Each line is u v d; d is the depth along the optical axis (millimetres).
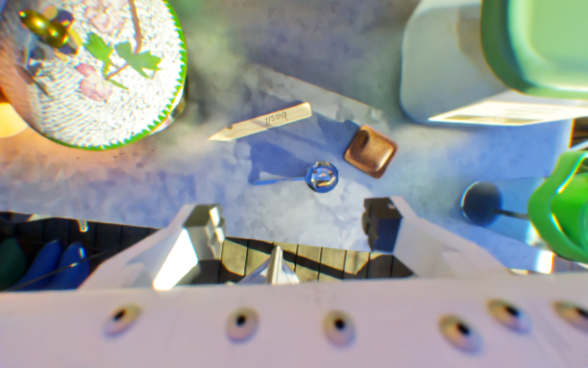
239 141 270
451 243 67
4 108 231
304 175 273
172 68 186
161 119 192
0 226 1081
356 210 277
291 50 268
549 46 128
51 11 161
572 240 166
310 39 268
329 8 268
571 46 128
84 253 994
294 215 275
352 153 271
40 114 178
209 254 88
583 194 163
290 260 1127
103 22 165
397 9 270
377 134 270
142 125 188
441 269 63
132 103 180
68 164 265
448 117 231
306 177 263
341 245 278
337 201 276
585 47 129
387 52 272
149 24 178
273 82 269
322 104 271
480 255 62
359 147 267
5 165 263
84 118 177
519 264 285
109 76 170
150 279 67
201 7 264
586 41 129
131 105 180
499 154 280
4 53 170
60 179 265
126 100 178
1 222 1080
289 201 274
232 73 267
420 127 276
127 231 1098
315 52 269
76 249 975
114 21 168
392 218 80
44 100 172
